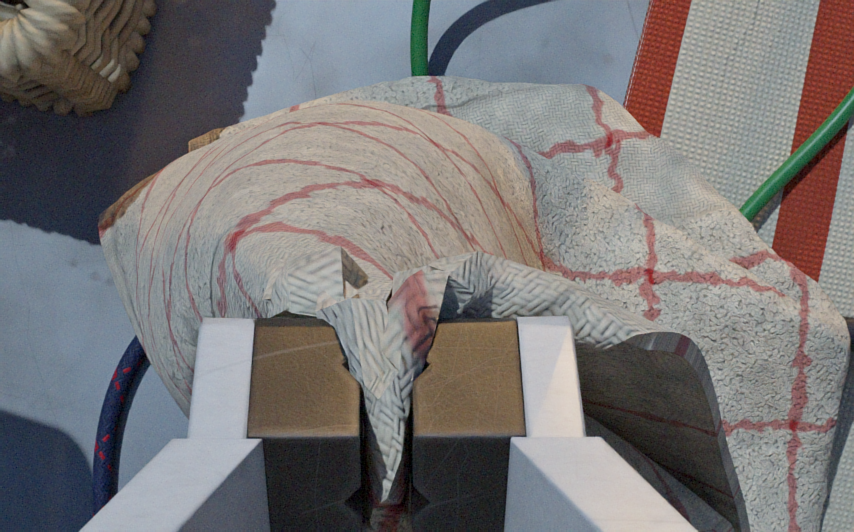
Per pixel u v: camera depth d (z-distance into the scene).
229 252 0.199
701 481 0.244
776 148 0.431
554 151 0.420
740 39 0.433
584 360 0.191
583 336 0.164
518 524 0.150
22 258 0.444
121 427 0.440
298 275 0.164
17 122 0.446
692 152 0.432
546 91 0.422
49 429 0.441
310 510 0.152
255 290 0.183
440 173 0.293
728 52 0.433
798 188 0.430
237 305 0.207
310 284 0.163
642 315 0.405
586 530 0.138
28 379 0.442
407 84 0.423
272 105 0.442
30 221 0.445
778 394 0.408
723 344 0.405
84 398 0.441
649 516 0.137
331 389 0.149
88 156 0.445
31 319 0.443
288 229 0.193
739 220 0.413
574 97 0.421
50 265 0.444
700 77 0.433
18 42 0.376
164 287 0.294
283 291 0.166
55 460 0.440
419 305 0.154
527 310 0.164
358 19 0.442
